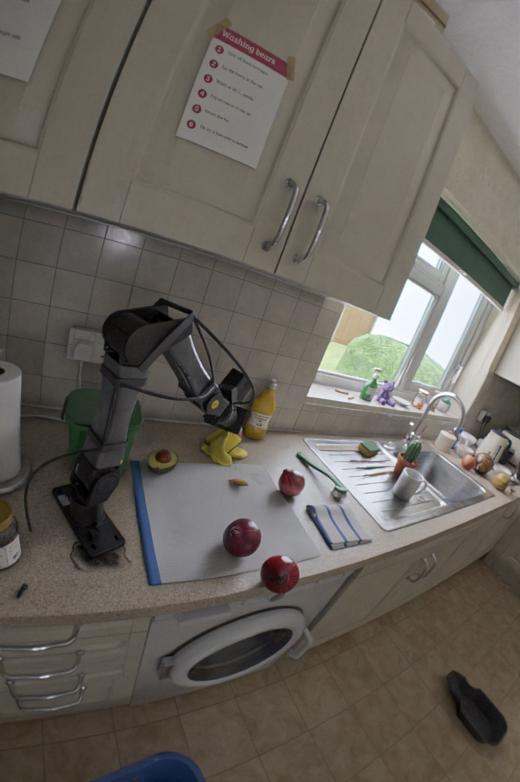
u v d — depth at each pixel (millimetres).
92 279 714
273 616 722
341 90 475
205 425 1056
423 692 1095
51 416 768
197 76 380
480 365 1894
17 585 362
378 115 531
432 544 1080
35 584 378
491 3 496
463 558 1644
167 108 394
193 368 563
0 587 346
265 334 1009
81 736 631
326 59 436
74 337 723
